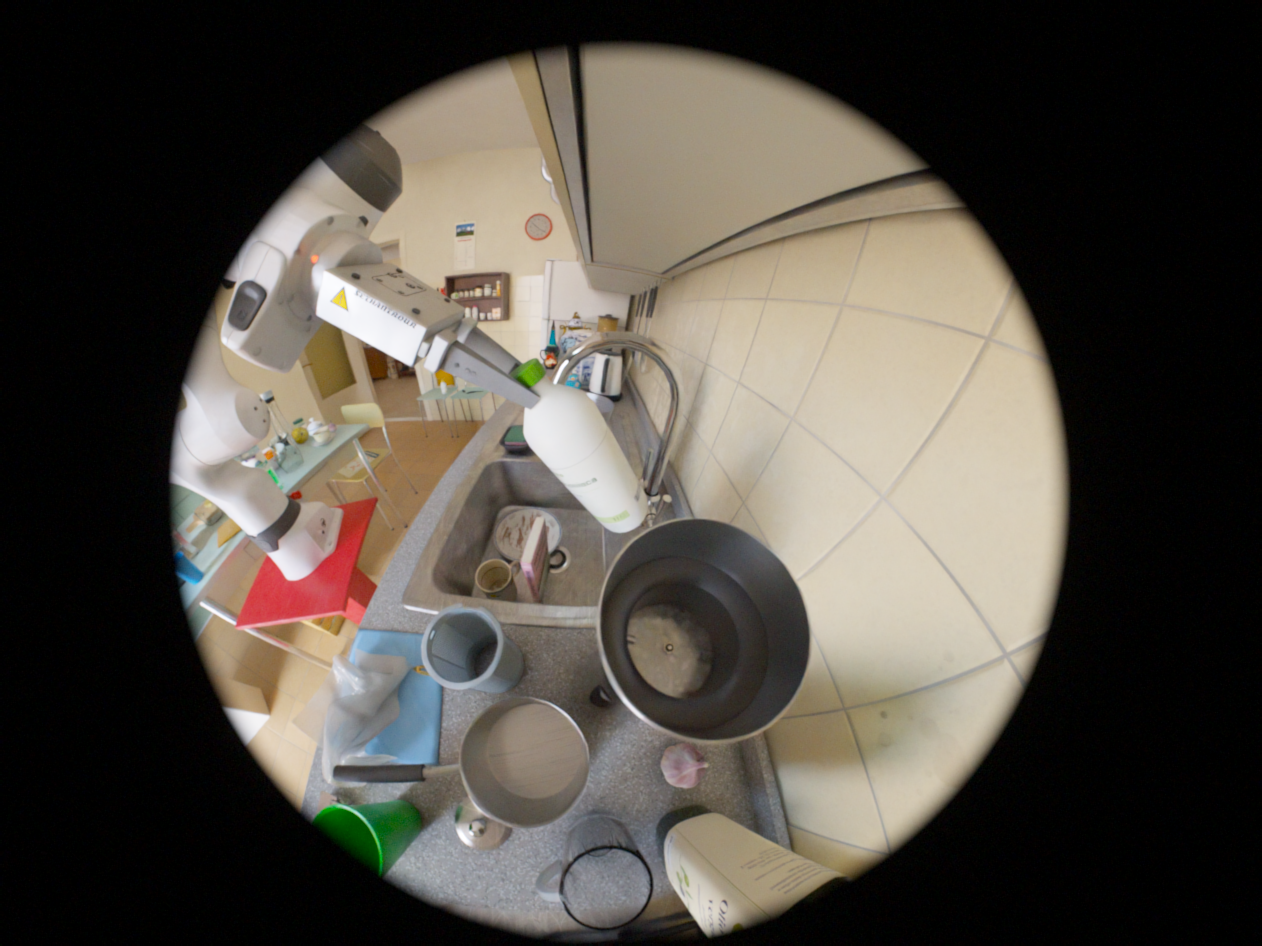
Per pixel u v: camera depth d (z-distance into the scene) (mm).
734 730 50
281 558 216
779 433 273
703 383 487
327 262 52
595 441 222
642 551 101
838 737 116
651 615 120
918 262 67
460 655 222
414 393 3104
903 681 86
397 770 91
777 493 276
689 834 98
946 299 59
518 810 115
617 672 70
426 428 2286
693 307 518
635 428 877
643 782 174
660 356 287
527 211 1219
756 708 58
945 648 66
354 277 67
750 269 285
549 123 68
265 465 354
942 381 80
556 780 164
